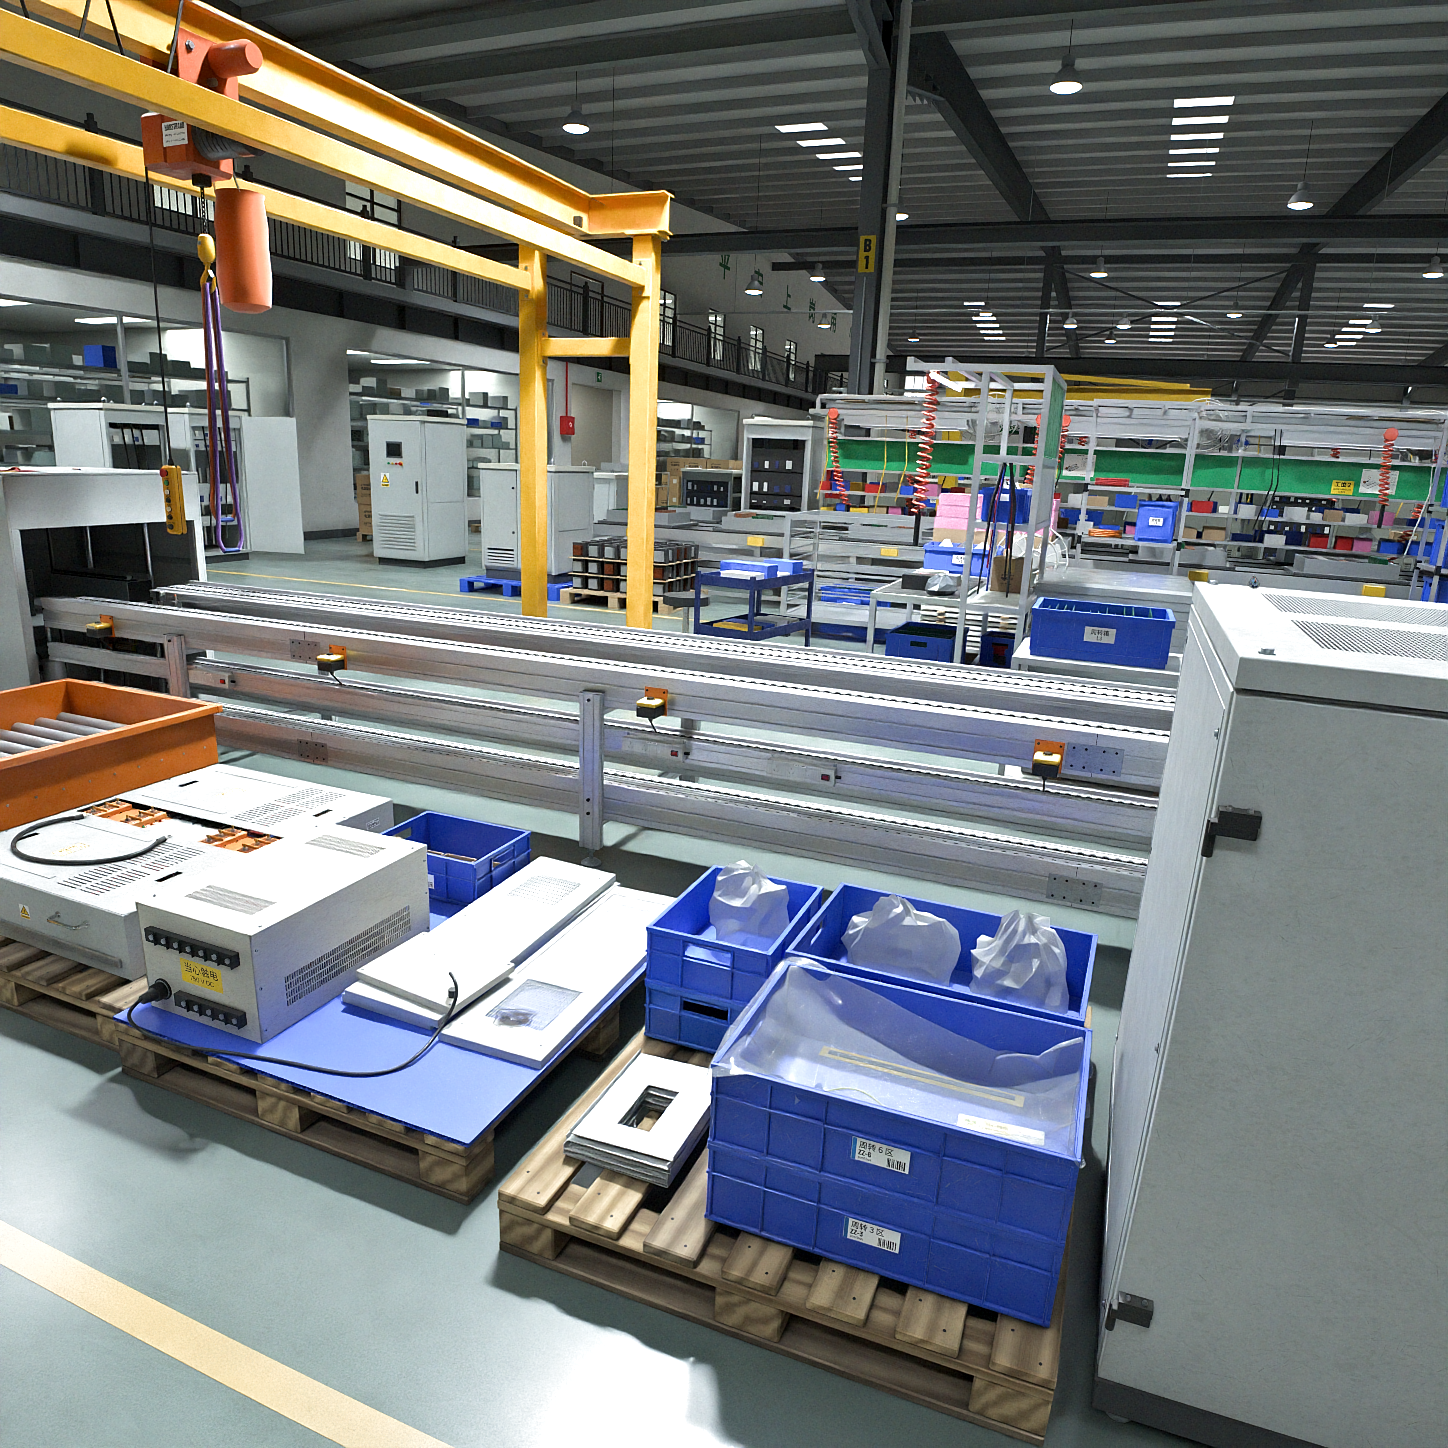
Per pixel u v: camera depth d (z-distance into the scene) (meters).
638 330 6.803
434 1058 2.175
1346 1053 1.253
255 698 4.969
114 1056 2.359
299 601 4.762
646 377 6.864
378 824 3.235
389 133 4.964
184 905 2.236
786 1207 1.685
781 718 3.234
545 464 7.462
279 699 4.905
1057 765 2.866
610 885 3.046
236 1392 1.522
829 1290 1.612
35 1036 2.418
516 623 4.398
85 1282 1.706
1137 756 2.850
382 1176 2.018
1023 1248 1.531
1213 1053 1.318
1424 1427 1.327
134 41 3.618
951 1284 1.597
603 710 3.473
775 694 3.223
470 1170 1.939
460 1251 1.835
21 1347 1.569
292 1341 1.621
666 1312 1.718
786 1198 1.680
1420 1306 1.291
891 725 3.100
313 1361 1.587
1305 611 1.667
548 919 2.756
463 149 5.504
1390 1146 1.258
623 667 3.567
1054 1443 1.502
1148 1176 1.395
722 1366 1.620
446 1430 1.484
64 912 2.480
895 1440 1.501
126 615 4.296
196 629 4.160
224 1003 2.208
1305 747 1.187
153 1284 1.715
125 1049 2.271
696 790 3.580
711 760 3.370
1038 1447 1.495
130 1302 1.673
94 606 4.363
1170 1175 1.382
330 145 4.020
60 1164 1.990
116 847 2.785
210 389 4.224
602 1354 1.632
